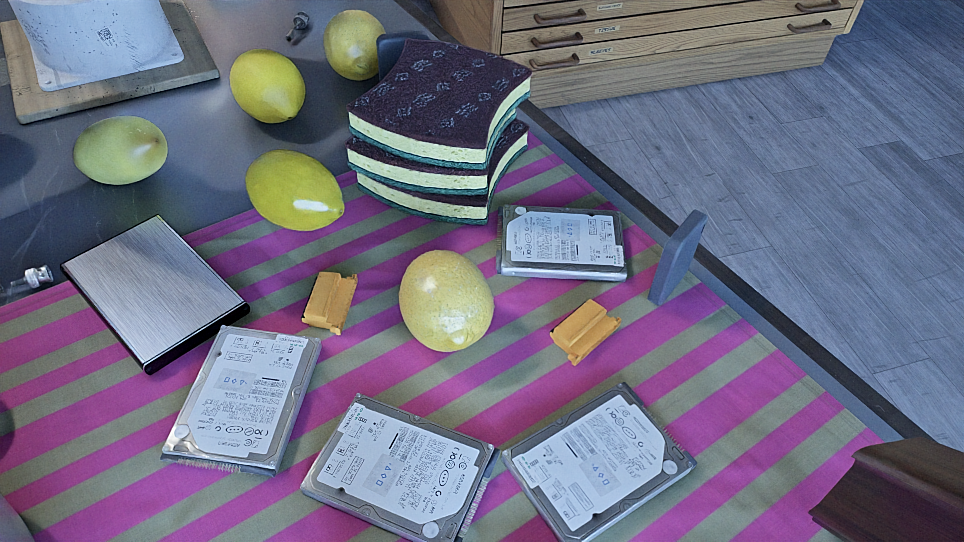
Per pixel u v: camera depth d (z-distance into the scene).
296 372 0.458
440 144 0.523
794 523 0.414
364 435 0.430
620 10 1.915
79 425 0.437
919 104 2.227
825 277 1.717
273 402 0.442
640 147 2.024
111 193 0.577
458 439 0.431
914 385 1.518
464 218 0.564
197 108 0.658
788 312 1.638
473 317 0.449
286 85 0.607
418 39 0.611
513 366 0.479
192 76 0.676
